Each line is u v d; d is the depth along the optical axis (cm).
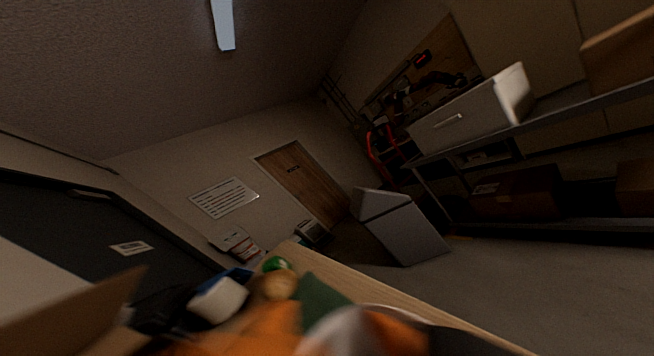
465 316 70.1
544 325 56.2
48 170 87.5
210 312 29.7
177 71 124.2
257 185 222.2
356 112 253.5
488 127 63.5
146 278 78.6
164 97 137.4
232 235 170.5
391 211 93.9
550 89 114.5
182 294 38.2
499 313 65.1
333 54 206.1
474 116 63.6
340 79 233.4
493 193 86.4
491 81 54.3
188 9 96.2
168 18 95.1
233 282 35.3
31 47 78.6
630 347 44.6
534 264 73.7
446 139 75.6
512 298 67.1
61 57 86.6
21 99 92.7
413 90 156.7
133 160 171.5
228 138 211.9
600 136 116.5
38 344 11.7
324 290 24.5
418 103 196.2
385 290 19.0
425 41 155.0
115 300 18.7
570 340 50.7
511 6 100.8
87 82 101.6
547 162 131.4
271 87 199.4
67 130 120.2
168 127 169.2
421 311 14.8
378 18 163.7
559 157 129.1
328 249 205.1
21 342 10.5
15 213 60.8
